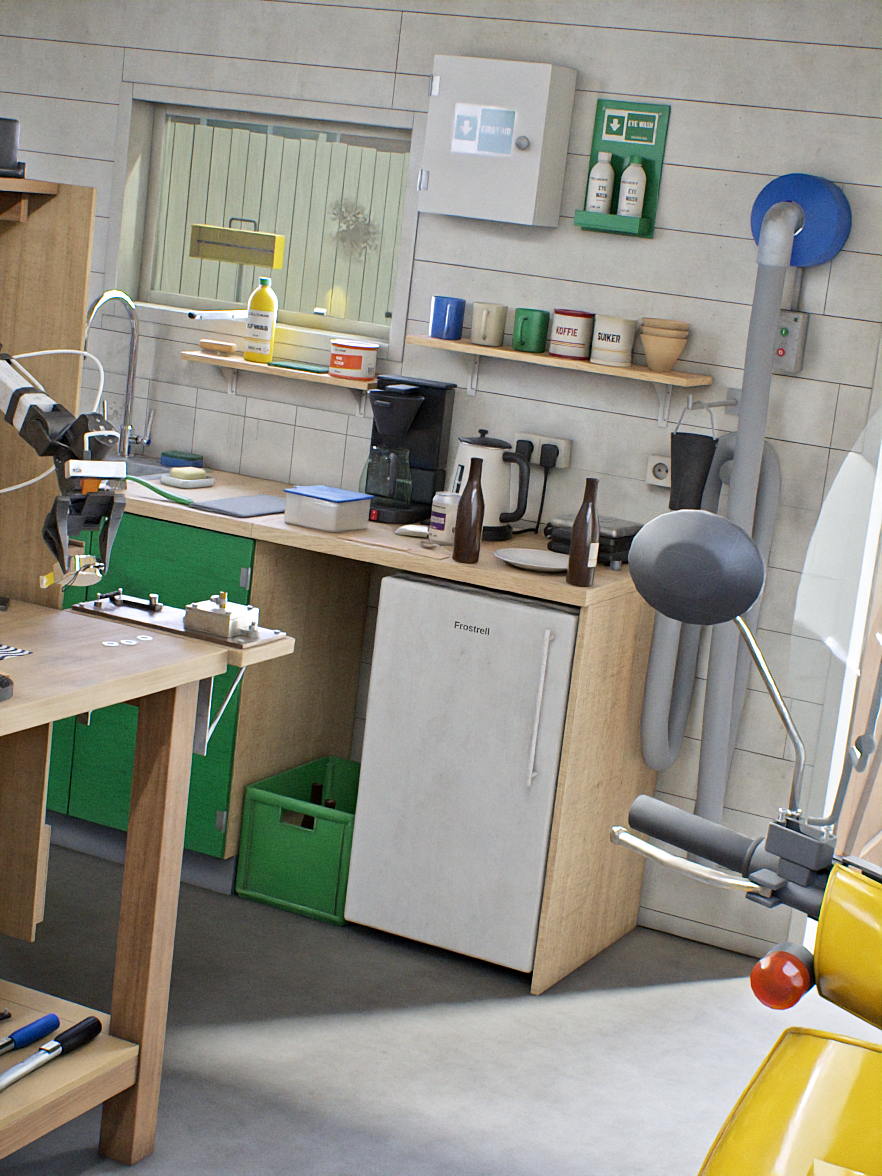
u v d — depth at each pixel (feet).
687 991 15.534
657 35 15.861
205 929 15.646
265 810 16.203
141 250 18.527
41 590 12.104
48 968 14.576
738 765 16.251
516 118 15.929
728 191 15.755
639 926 16.805
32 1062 11.218
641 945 16.381
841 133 15.323
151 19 17.839
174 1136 12.320
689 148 15.851
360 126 17.444
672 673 15.521
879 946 5.584
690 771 16.435
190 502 16.055
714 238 15.845
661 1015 15.016
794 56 15.413
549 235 16.441
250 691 16.096
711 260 15.876
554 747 14.827
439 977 15.241
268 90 17.413
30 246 11.856
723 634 15.337
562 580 14.785
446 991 14.994
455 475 16.125
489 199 16.108
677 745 16.002
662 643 15.445
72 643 11.284
